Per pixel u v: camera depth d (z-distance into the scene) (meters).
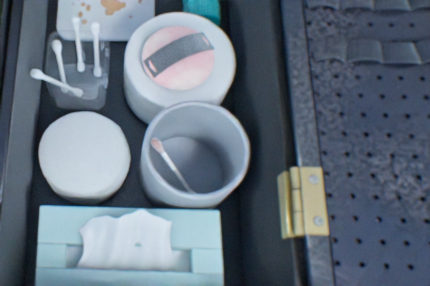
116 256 0.308
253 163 0.329
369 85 0.272
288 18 0.289
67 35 0.412
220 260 0.304
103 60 0.406
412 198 0.250
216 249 0.306
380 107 0.268
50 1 0.428
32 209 0.367
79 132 0.346
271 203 0.289
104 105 0.393
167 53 0.335
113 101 0.393
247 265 0.335
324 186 0.255
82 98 0.396
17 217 0.320
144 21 0.412
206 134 0.356
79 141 0.344
